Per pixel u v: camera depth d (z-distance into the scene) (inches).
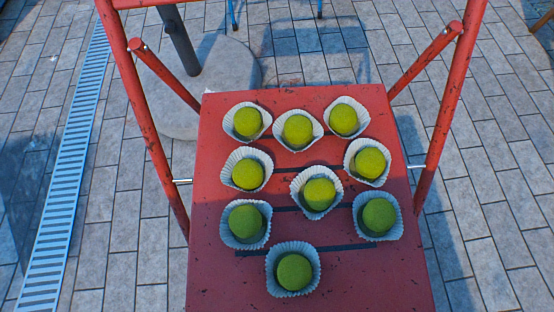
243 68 39.96
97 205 34.79
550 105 39.47
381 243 15.17
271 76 42.93
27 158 38.12
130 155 37.83
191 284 14.49
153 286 30.46
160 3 11.35
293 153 17.76
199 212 16.26
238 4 50.80
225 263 14.96
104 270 31.26
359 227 15.57
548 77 41.79
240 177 15.75
